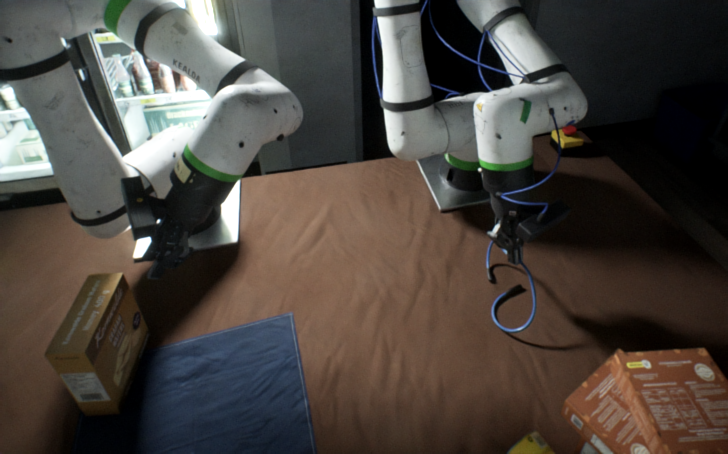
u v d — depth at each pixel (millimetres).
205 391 834
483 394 828
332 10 2089
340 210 1231
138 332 878
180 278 1048
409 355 891
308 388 840
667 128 2710
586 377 851
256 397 826
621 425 603
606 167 1370
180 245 739
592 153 1429
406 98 1095
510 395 826
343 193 1288
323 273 1058
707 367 629
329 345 910
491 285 1026
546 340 914
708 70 2765
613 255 1091
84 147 862
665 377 619
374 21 1112
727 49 2710
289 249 1119
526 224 843
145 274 1057
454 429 780
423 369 868
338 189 1302
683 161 2639
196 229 1142
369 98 3308
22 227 1184
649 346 900
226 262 1086
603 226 1170
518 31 967
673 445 550
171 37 849
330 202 1258
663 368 629
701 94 2794
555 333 926
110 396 772
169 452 753
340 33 2154
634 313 961
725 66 2778
